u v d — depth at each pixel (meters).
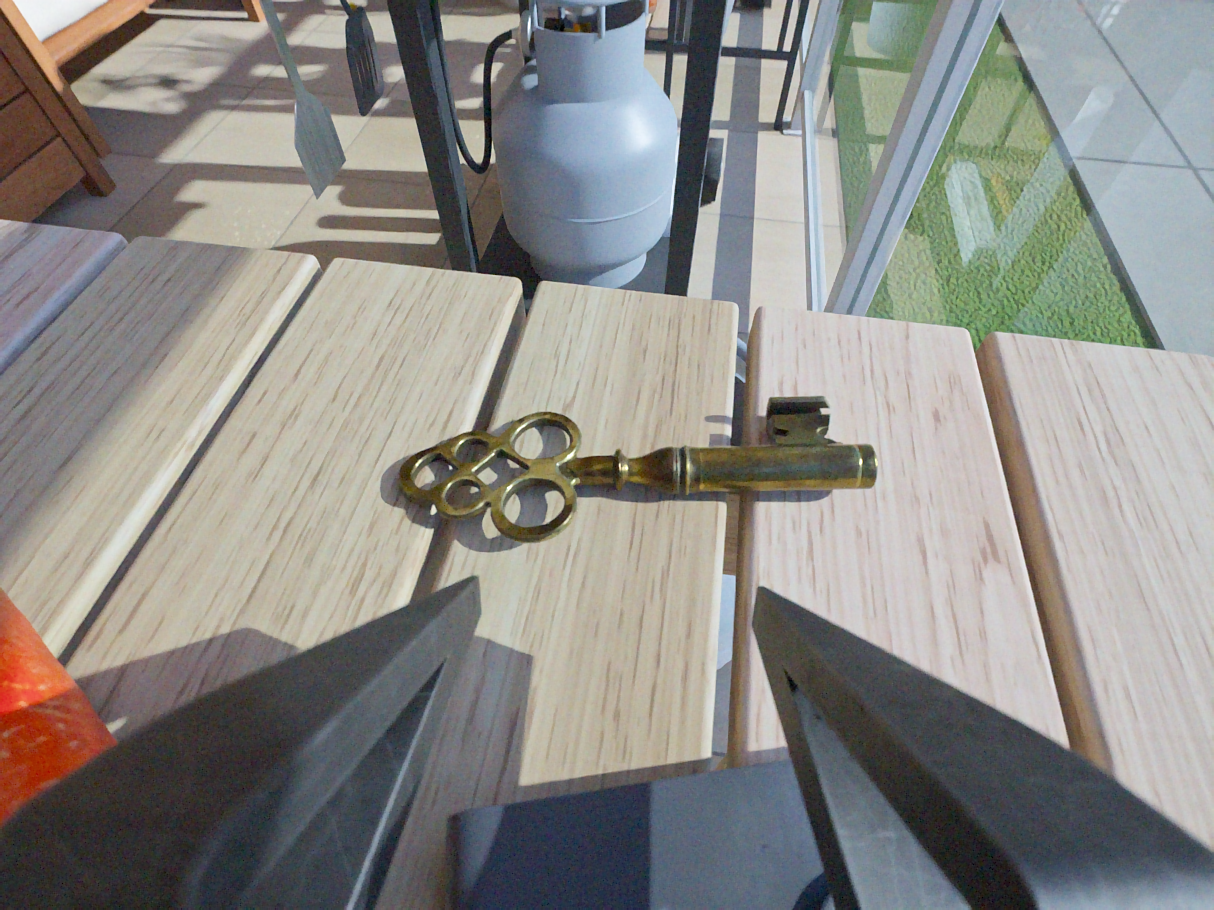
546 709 0.150
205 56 1.972
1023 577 0.171
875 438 0.197
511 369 0.213
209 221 1.480
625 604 0.165
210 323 0.224
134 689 0.151
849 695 0.087
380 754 0.099
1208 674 0.156
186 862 0.054
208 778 0.062
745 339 1.270
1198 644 0.160
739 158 1.659
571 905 0.113
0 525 0.177
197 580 0.168
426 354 0.216
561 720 0.148
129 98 1.814
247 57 1.970
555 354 0.217
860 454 0.173
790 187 1.584
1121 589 0.169
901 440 0.197
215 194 1.543
